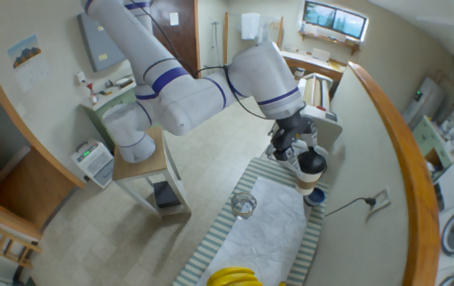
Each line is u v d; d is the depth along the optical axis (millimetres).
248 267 431
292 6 1927
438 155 998
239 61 283
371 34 1573
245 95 354
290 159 363
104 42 1020
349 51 2063
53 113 958
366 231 357
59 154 1135
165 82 290
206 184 1620
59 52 750
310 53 2482
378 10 1135
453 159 688
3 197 1059
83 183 1486
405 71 1598
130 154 739
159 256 1095
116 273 918
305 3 1824
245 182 672
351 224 463
